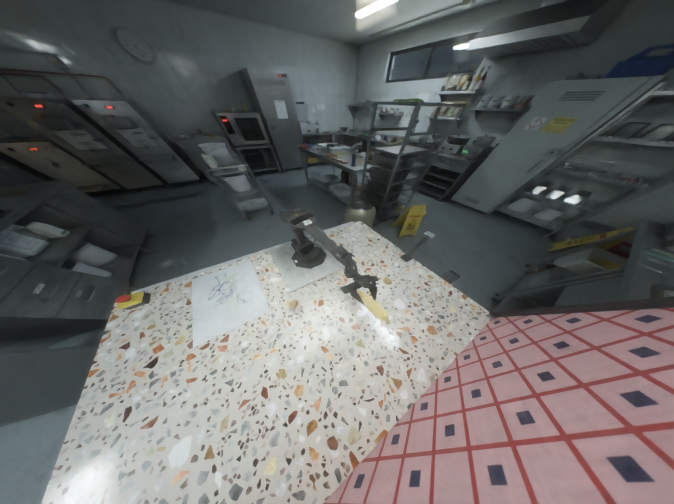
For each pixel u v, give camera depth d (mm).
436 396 442
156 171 2677
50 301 853
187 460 382
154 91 2363
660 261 740
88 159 2226
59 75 1945
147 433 411
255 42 2461
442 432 339
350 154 2242
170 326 606
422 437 355
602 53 1432
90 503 338
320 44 2817
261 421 432
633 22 1284
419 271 846
